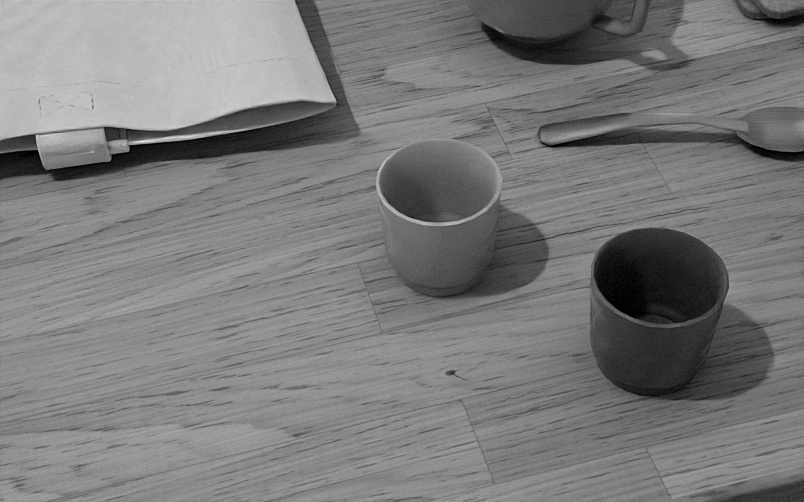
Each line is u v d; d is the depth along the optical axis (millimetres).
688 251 557
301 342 584
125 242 626
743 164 650
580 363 573
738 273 604
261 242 624
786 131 660
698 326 527
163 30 666
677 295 575
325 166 656
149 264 617
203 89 650
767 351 575
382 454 545
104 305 601
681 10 729
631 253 563
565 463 540
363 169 654
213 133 650
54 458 548
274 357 579
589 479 535
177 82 656
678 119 651
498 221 629
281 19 666
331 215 634
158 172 656
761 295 595
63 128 636
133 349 584
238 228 630
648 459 540
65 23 661
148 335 589
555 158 656
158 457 547
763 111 661
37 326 594
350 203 639
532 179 647
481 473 538
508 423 553
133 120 644
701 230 622
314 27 728
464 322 589
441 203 619
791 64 697
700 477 534
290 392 566
